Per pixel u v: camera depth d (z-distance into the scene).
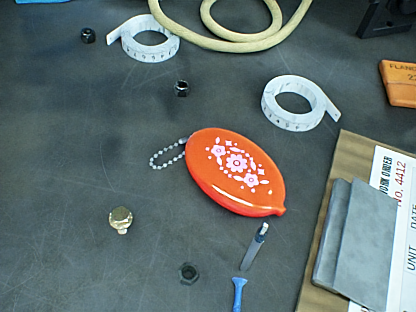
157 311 0.297
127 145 0.379
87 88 0.415
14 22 0.462
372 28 0.491
